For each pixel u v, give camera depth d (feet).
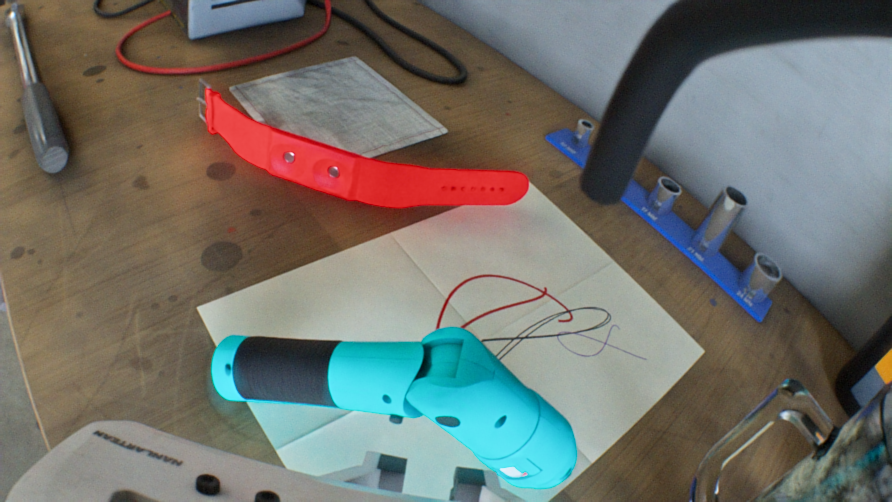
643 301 1.342
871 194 1.263
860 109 1.213
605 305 1.303
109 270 1.046
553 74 2.067
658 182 1.575
